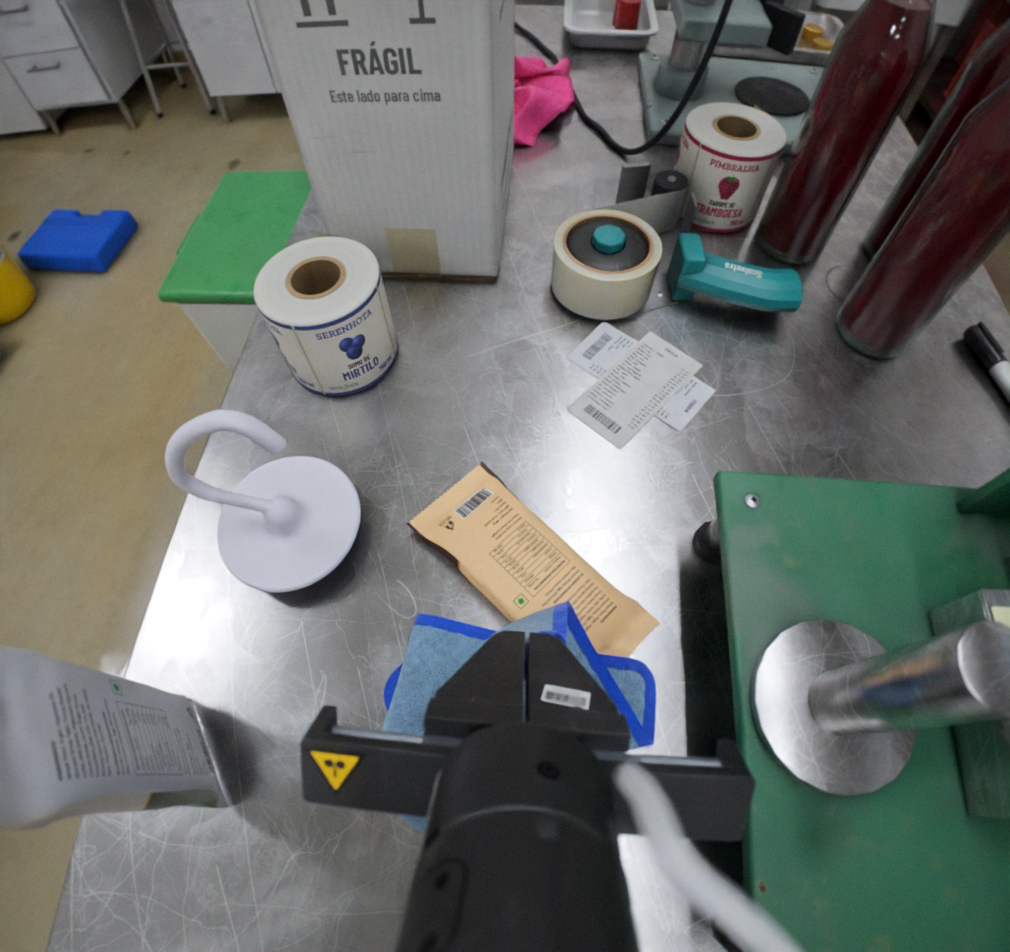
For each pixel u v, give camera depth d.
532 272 0.539
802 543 0.320
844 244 0.555
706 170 0.510
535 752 0.153
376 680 0.361
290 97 0.386
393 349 0.478
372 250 0.512
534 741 0.158
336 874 0.307
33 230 2.015
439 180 0.441
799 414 0.453
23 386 1.625
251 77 2.096
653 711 0.346
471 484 0.416
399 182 0.446
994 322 0.501
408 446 0.447
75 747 0.203
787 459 0.433
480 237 0.489
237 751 0.340
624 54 0.761
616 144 0.632
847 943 0.225
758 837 0.249
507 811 0.132
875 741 0.260
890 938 0.224
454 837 0.128
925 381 0.467
